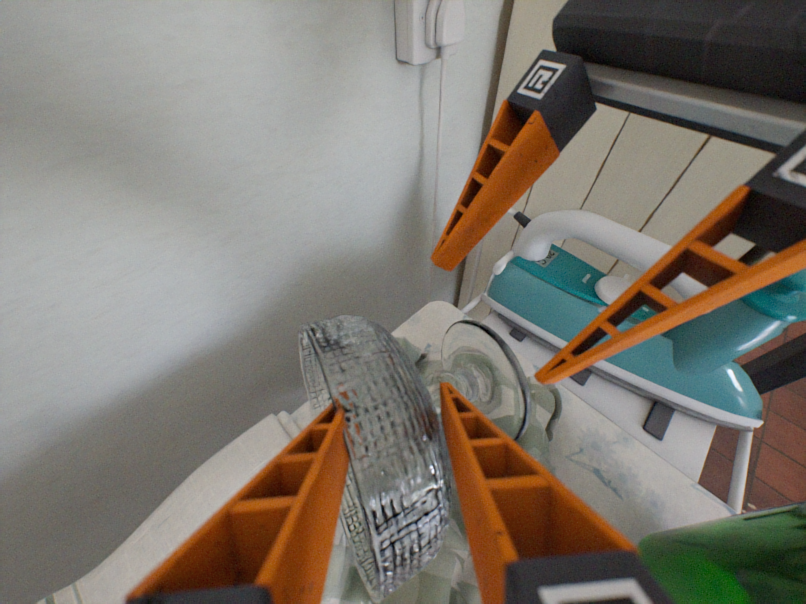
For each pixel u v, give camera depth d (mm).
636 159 431
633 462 259
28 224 233
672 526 230
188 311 366
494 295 365
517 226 649
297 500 60
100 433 372
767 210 75
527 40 447
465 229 140
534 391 265
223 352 440
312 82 323
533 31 435
